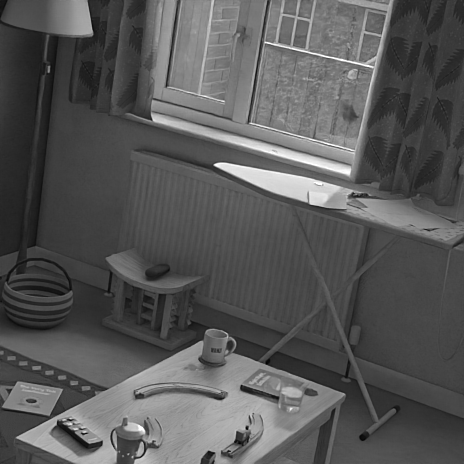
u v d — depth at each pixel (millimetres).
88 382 4824
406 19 4850
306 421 3789
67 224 5947
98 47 5525
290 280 5281
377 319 5216
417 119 4866
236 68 5503
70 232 5947
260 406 3842
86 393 4730
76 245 5945
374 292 5198
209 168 5486
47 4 5083
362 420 4910
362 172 5019
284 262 5277
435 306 5073
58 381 4796
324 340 5248
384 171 4944
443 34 4723
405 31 4865
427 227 4543
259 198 5273
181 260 5537
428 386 5146
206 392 3864
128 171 5591
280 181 4901
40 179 5948
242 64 5460
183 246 5517
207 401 3816
